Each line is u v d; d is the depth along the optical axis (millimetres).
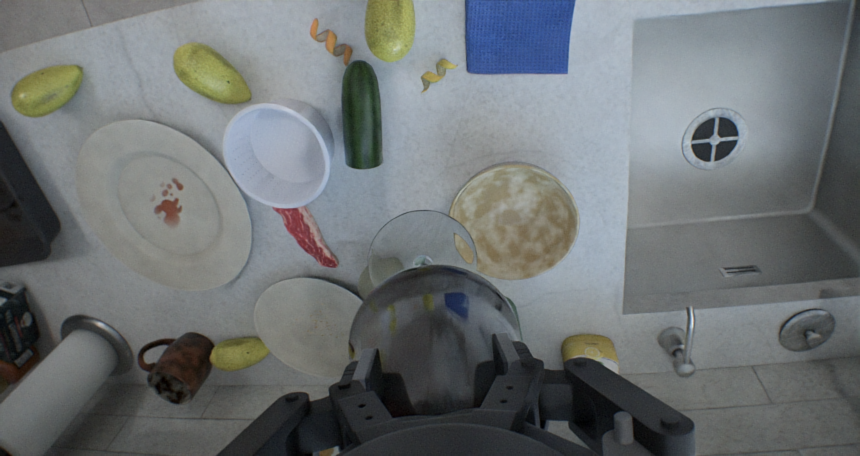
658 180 819
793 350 678
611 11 490
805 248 737
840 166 728
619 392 143
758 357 699
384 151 594
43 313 813
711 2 474
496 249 615
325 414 166
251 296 734
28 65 579
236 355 730
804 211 816
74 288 771
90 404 845
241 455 132
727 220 838
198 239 682
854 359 677
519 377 152
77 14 1439
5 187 679
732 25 685
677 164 801
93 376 764
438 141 580
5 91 601
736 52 703
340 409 147
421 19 513
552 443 123
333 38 516
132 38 551
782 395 651
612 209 602
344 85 520
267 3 519
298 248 679
